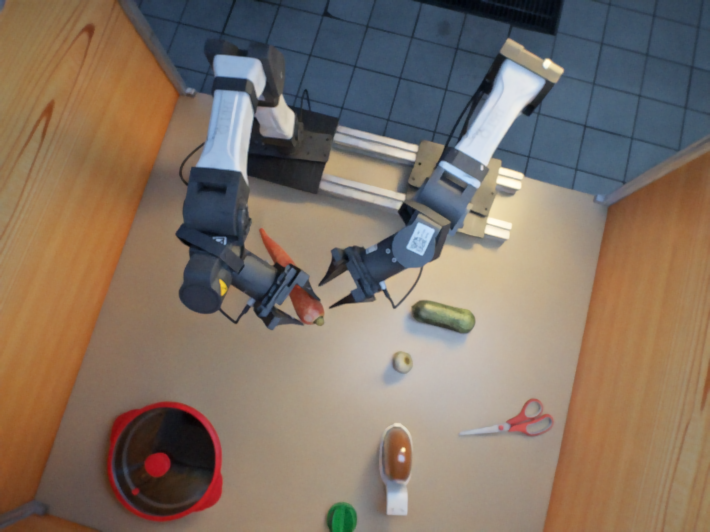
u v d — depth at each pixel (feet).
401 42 7.233
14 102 2.287
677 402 2.343
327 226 3.675
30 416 3.074
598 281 3.519
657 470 2.348
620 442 2.714
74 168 2.853
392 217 3.684
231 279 2.109
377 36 7.253
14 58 2.215
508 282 3.594
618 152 6.919
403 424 3.428
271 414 3.446
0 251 2.457
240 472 3.380
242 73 2.069
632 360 2.821
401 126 7.005
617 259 3.327
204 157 2.011
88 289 3.346
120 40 2.943
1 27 2.101
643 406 2.599
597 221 3.669
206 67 7.185
